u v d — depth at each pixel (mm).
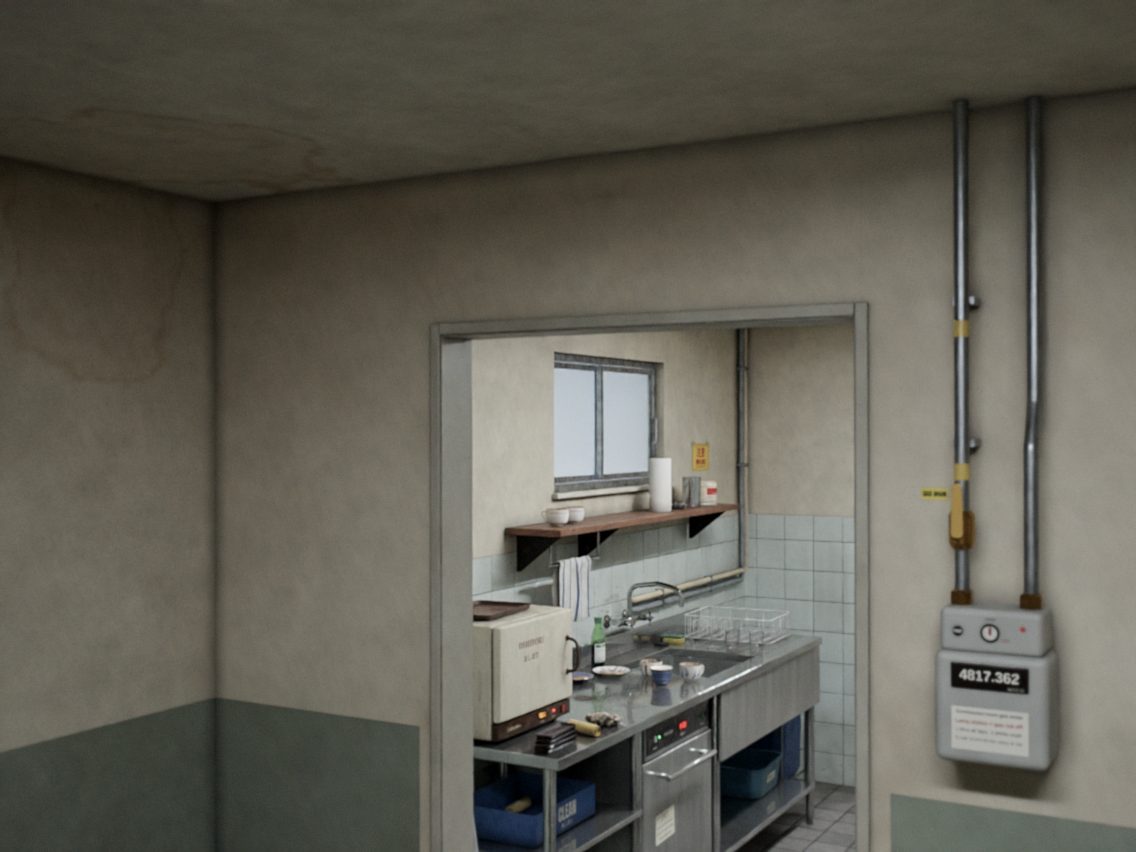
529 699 3879
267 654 3188
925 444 2374
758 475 6509
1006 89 2196
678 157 2627
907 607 2391
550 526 4554
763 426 6495
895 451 2402
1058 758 2257
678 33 1879
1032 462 2201
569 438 5099
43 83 2144
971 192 2333
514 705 3802
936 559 2364
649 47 1948
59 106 2298
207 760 3251
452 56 1993
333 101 2267
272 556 3180
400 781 2980
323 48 1949
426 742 2944
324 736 3094
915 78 2125
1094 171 2228
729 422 6376
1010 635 2175
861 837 2422
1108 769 2216
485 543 4402
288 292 3155
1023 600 2206
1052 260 2263
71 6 1753
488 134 2525
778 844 5403
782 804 5360
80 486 2910
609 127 2468
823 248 2472
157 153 2693
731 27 1851
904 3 1748
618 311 2696
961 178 2261
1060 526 2256
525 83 2151
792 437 6418
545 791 3634
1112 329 2214
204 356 3248
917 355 2382
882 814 2414
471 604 3023
